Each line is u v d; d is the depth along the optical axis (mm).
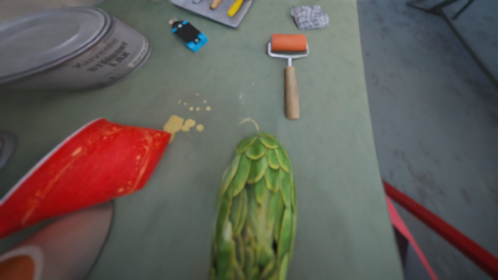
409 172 935
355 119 332
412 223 832
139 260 211
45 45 221
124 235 218
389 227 259
